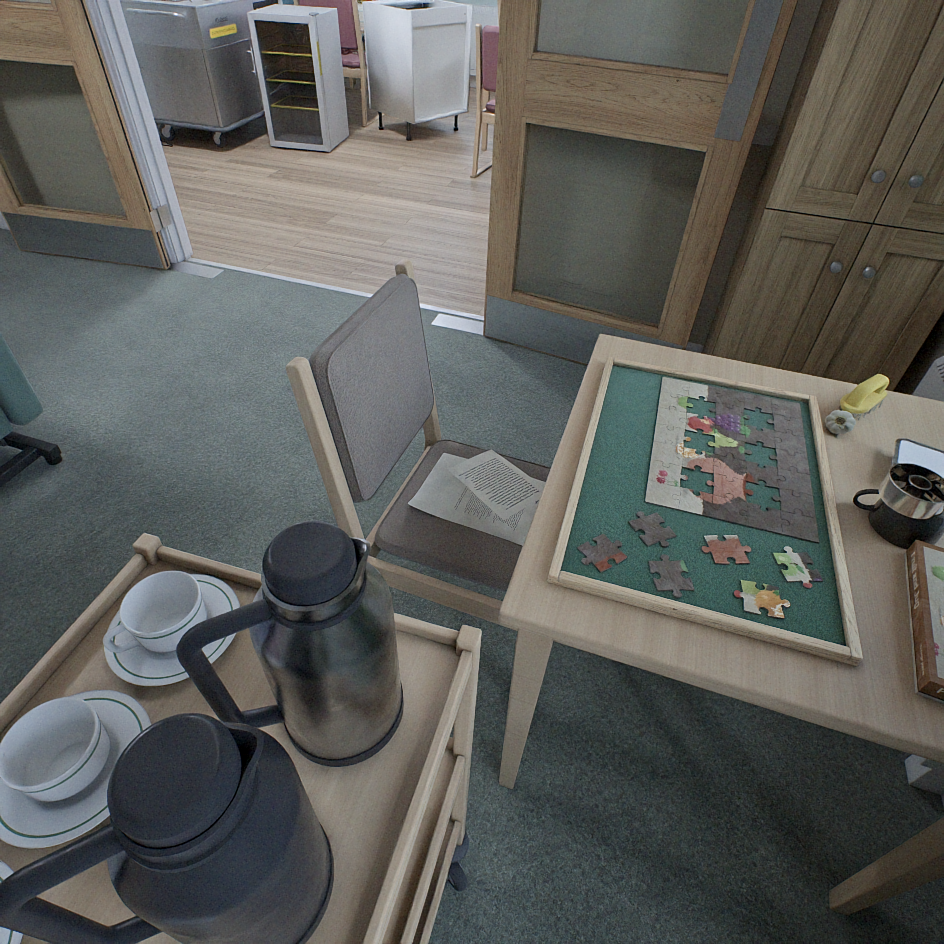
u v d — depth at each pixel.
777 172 1.784
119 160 2.819
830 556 0.949
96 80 2.596
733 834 1.333
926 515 0.932
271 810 0.394
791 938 1.201
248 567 1.816
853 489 1.073
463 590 1.294
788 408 1.221
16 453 2.145
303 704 0.524
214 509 1.981
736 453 1.116
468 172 4.452
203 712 0.650
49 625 1.656
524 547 0.956
